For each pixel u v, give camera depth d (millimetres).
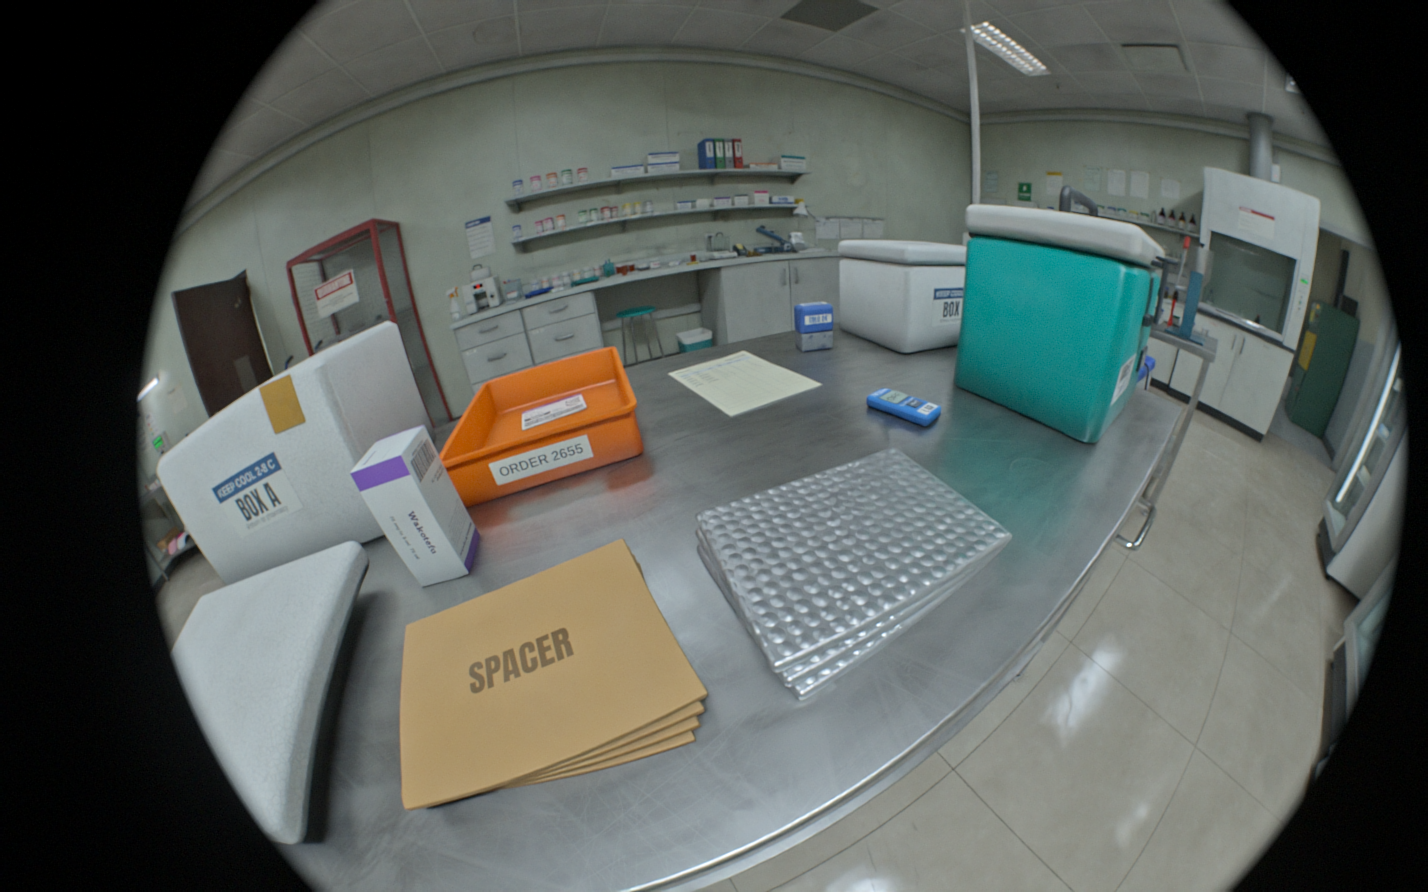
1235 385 1829
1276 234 1059
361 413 272
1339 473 668
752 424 458
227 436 139
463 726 138
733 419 472
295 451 203
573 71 1891
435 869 74
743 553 248
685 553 286
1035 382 411
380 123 1292
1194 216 1926
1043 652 950
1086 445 373
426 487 226
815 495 295
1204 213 1596
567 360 563
